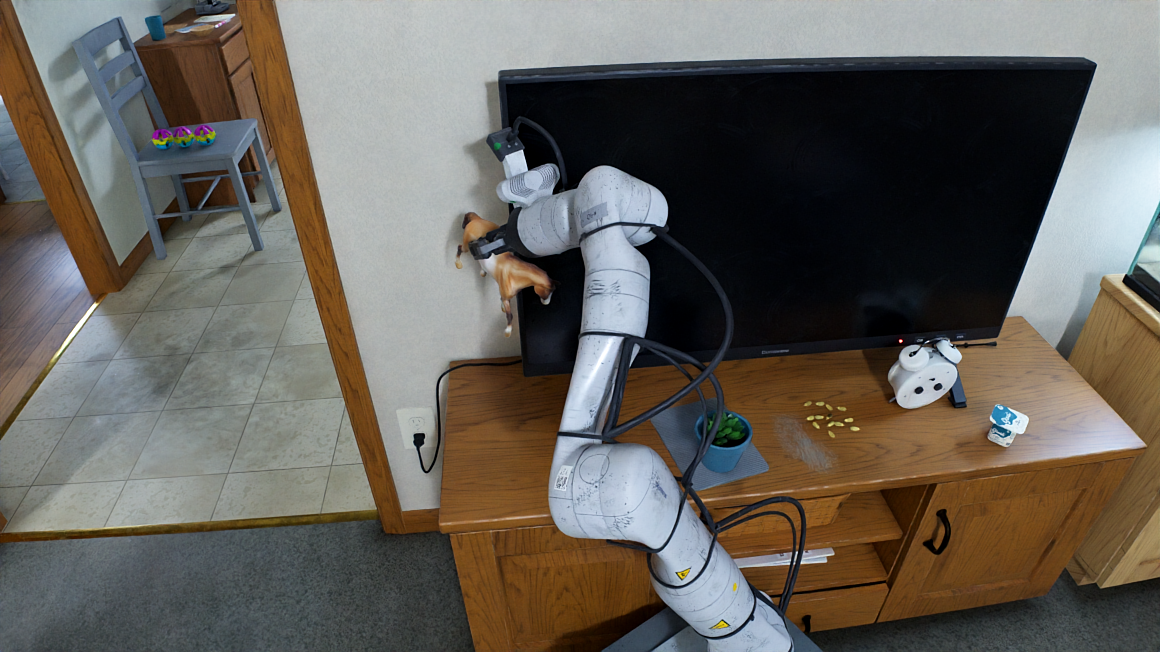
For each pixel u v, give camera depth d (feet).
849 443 4.226
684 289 4.117
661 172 3.666
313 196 4.140
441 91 3.901
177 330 8.511
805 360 4.873
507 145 2.977
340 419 7.187
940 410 4.433
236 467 6.664
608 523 2.127
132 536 5.997
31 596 5.478
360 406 5.145
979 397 4.520
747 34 3.876
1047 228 4.856
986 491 4.176
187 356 8.084
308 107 3.872
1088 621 5.120
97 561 5.777
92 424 7.166
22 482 6.502
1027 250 4.196
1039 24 3.968
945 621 5.207
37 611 5.366
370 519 6.149
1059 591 5.350
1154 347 4.477
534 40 3.789
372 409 5.159
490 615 4.387
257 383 7.669
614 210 2.431
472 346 4.968
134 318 8.746
